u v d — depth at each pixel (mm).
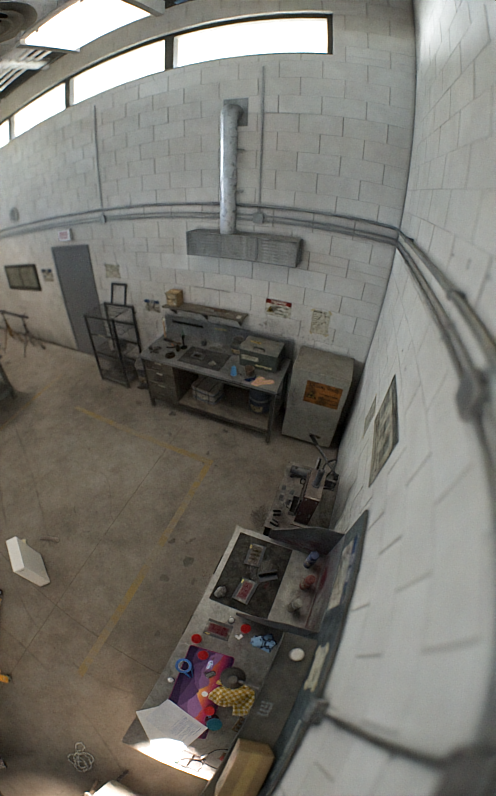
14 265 4547
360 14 839
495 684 140
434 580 487
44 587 2114
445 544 515
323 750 375
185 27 1343
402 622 520
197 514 2931
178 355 3582
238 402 3927
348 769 235
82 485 3110
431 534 605
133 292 3901
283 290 3072
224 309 3514
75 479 3165
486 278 588
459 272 795
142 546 2615
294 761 429
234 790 353
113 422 3916
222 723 912
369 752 243
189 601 2217
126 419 3969
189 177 2600
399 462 1097
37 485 3035
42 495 2939
